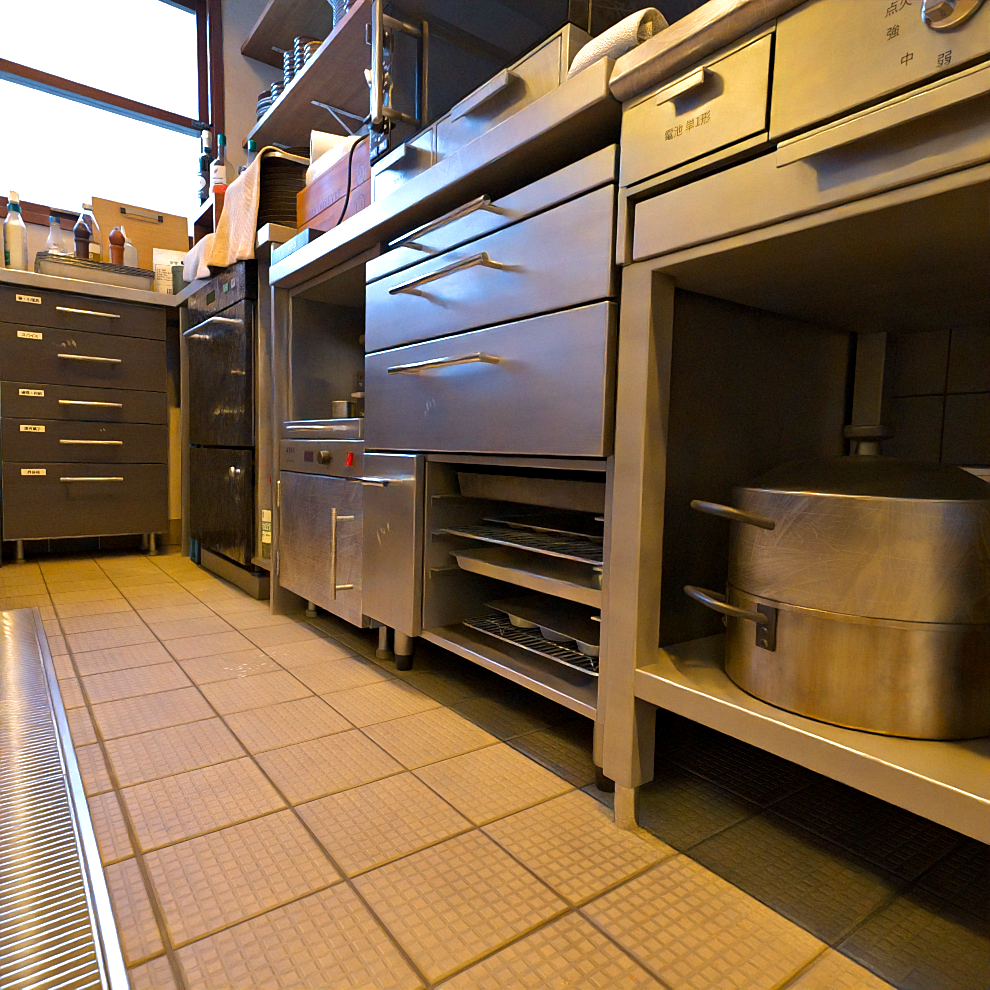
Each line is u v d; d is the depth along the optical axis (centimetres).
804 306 81.3
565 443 75.6
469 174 86.7
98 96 239.0
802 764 55.2
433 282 97.8
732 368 83.4
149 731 93.8
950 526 52.7
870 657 54.6
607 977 52.2
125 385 222.9
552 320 77.0
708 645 78.8
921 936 58.2
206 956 53.4
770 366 88.3
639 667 69.8
